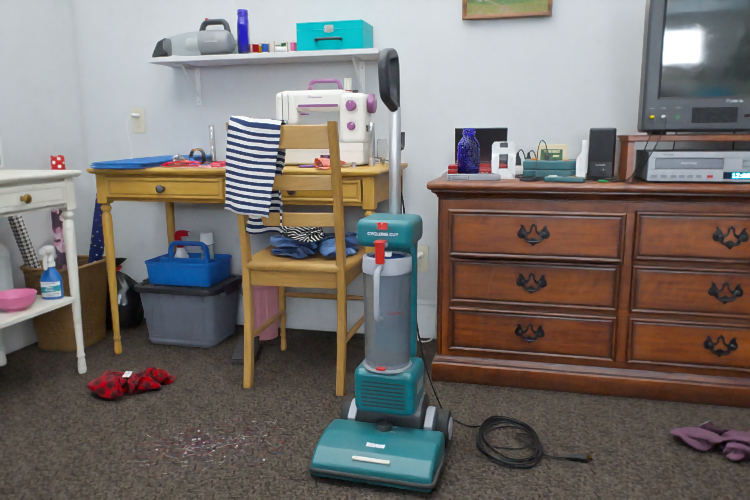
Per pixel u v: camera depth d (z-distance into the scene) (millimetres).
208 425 1961
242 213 2052
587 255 2037
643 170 2089
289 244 2233
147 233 3051
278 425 1957
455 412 2038
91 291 2689
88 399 2162
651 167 2001
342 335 2161
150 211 3025
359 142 2390
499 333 2215
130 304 2918
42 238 2805
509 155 2234
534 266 2144
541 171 2241
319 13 2657
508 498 1557
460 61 2551
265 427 1944
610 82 2429
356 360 2511
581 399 2129
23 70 2666
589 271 2102
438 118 2613
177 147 2930
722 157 1946
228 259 2782
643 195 2012
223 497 1571
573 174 2213
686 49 1910
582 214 2015
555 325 2162
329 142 1994
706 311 2035
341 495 1576
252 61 2656
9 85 2599
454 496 1568
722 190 1938
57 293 2297
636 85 2408
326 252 2219
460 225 2121
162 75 2884
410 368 1705
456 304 2245
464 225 2117
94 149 3040
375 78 2648
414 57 2593
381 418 1768
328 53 2465
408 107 2635
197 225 2976
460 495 1572
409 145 2663
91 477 1668
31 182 2107
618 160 2239
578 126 2485
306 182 2051
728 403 2063
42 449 1820
